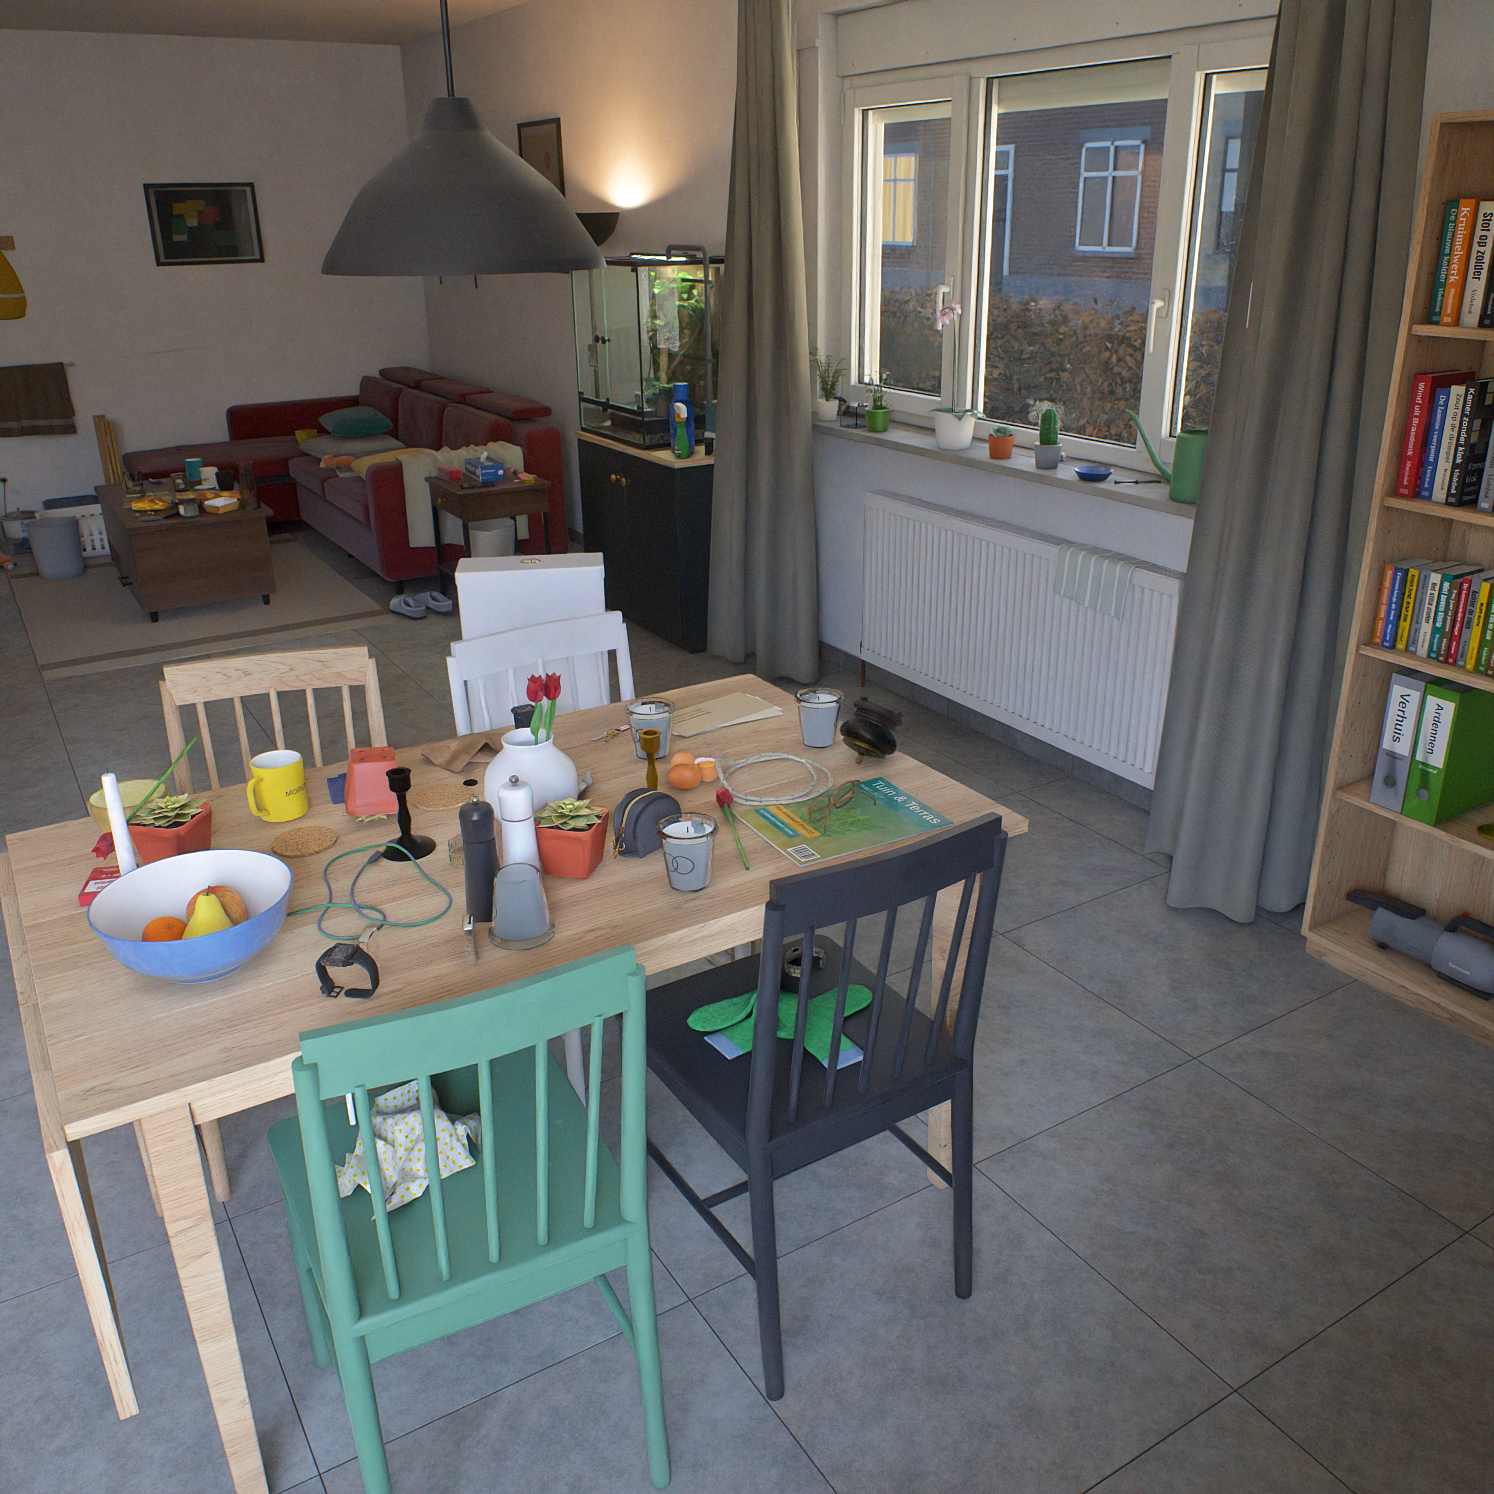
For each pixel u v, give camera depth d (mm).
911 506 4336
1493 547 2783
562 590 3253
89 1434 1913
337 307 7996
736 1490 1824
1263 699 3019
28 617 5826
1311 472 2813
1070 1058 2745
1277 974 3033
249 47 7305
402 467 5887
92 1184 2414
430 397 6980
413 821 2111
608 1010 1502
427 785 2242
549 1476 1847
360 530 6260
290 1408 1955
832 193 4616
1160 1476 1834
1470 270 2473
